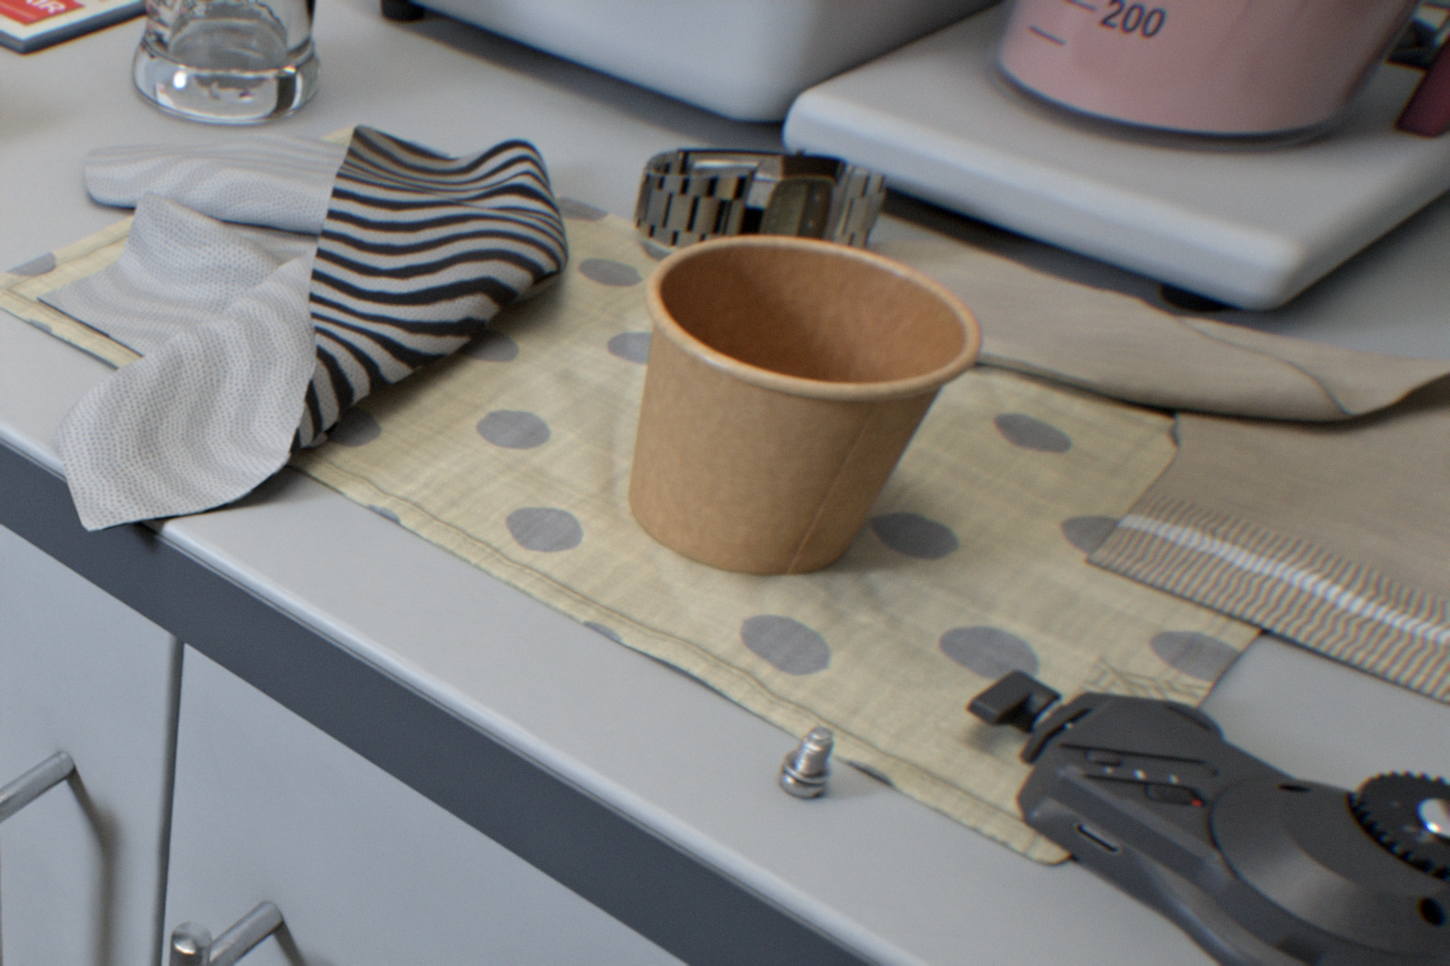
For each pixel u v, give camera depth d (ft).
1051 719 1.175
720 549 1.338
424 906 1.479
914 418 1.258
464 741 1.243
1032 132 1.786
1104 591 1.346
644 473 1.369
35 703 1.804
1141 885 1.094
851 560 1.368
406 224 1.652
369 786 1.457
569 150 1.982
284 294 1.561
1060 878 1.114
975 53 1.952
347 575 1.342
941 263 1.762
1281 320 1.694
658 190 1.728
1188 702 1.218
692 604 1.312
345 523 1.397
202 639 1.418
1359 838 1.040
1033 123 1.803
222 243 1.646
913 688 1.245
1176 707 1.192
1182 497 1.428
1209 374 1.526
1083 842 1.113
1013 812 1.152
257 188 1.756
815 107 1.862
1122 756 1.116
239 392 1.495
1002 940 1.072
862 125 1.831
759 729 1.216
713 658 1.257
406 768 1.304
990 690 1.186
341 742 1.347
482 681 1.247
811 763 1.147
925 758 1.191
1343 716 1.246
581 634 1.293
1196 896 1.067
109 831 1.815
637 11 1.969
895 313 1.351
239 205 1.763
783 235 1.697
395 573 1.346
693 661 1.255
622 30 1.992
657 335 1.309
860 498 1.302
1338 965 1.015
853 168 1.779
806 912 1.094
